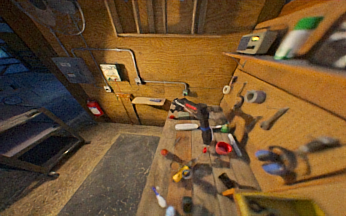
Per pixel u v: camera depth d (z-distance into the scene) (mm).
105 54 1182
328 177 351
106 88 1478
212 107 1425
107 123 2196
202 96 1466
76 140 1605
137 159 1514
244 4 797
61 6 726
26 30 1090
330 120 346
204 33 951
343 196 316
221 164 743
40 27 1054
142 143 1762
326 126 353
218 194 592
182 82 1328
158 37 1011
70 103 2904
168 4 840
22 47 5638
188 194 590
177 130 1034
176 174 655
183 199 529
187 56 1107
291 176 443
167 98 1560
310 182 396
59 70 1404
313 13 448
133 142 1777
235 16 850
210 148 858
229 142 915
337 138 323
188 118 1174
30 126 1316
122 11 900
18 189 1184
